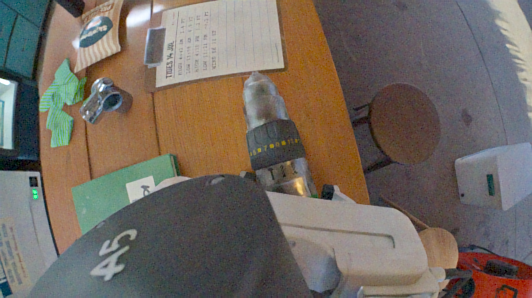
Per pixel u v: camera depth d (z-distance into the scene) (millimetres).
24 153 887
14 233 687
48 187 339
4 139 755
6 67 685
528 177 1156
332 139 436
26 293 630
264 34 420
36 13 863
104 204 340
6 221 643
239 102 415
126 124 380
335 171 435
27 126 924
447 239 759
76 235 350
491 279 886
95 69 367
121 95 328
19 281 611
